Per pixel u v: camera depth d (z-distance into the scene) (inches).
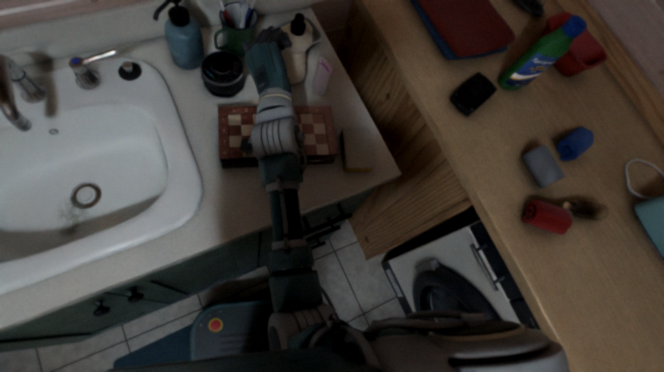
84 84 27.01
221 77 28.21
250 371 6.90
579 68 34.47
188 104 29.28
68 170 30.28
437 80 32.49
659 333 28.36
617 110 36.72
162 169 31.29
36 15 24.83
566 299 27.57
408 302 57.13
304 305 20.22
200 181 26.99
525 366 6.92
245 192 27.76
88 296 23.57
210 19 31.64
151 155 31.92
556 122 34.01
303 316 19.41
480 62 34.55
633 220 31.92
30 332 29.94
